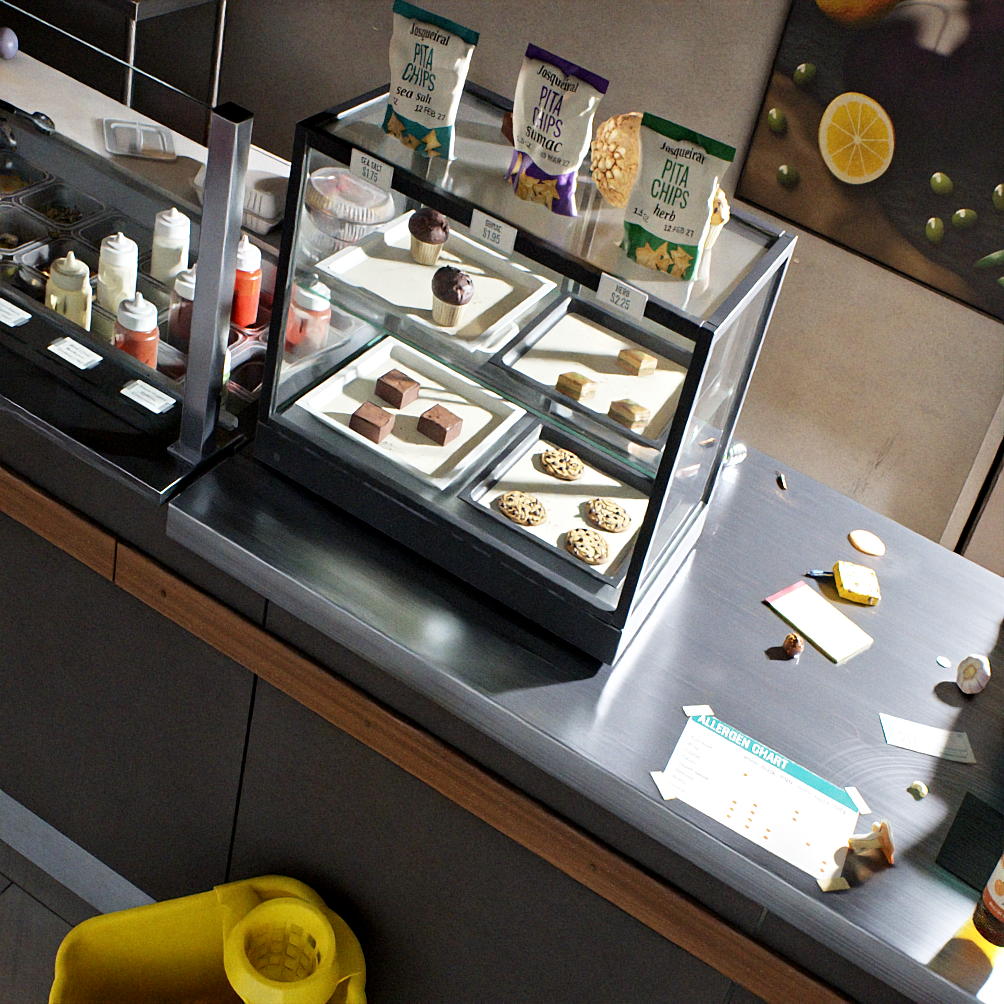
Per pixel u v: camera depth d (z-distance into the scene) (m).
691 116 4.025
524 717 2.028
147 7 4.101
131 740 2.546
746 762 2.074
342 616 2.116
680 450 1.959
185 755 2.489
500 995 2.332
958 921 1.933
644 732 2.069
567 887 2.170
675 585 2.380
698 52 3.947
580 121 1.978
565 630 2.157
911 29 3.641
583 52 4.107
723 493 2.653
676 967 2.124
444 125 2.058
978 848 2.055
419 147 2.076
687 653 2.243
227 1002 2.468
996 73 3.584
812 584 2.490
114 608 2.432
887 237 3.868
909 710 2.277
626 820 2.001
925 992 1.867
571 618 2.143
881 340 4.004
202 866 2.584
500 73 4.255
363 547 2.240
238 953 2.208
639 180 1.936
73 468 2.349
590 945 2.192
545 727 2.023
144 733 2.521
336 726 2.280
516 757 2.120
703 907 2.047
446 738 2.174
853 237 3.912
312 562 2.178
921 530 4.159
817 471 4.247
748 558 2.502
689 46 3.953
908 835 2.043
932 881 1.981
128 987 2.330
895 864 1.989
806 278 4.041
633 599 2.079
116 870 2.717
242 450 2.361
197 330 2.172
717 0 3.869
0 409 2.381
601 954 2.188
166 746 2.505
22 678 2.632
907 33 3.649
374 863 2.359
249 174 2.965
